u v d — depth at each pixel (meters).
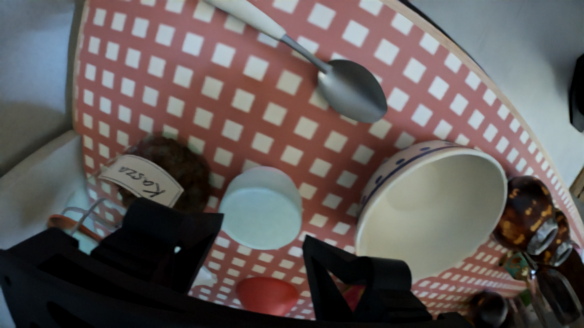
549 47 0.228
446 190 0.210
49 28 0.117
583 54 0.205
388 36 0.157
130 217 0.061
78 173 0.214
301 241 0.266
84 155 0.216
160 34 0.156
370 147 0.205
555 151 0.332
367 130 0.197
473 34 0.250
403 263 0.085
